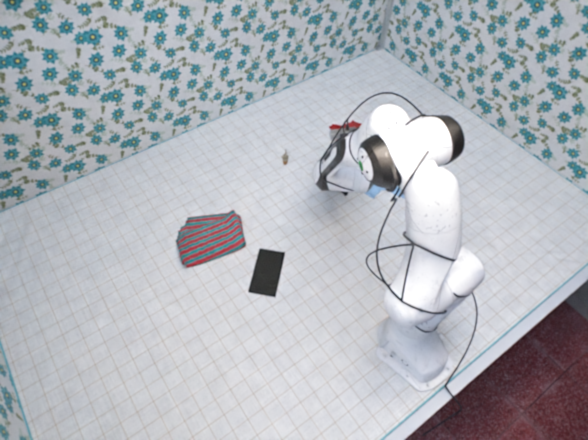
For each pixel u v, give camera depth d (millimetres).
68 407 1141
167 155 1674
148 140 1671
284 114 1822
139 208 1523
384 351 1229
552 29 1428
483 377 1905
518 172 1650
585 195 1589
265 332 1267
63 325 1271
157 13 1352
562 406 1842
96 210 1515
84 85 1372
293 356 1227
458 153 866
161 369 1201
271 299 1328
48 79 1295
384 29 2021
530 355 1966
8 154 1382
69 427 1114
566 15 1375
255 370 1203
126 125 1565
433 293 908
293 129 1769
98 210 1515
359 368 1211
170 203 1538
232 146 1708
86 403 1147
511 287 1366
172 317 1290
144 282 1356
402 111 930
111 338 1250
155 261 1400
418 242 873
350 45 1982
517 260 1423
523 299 1342
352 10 1838
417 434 1768
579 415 1823
